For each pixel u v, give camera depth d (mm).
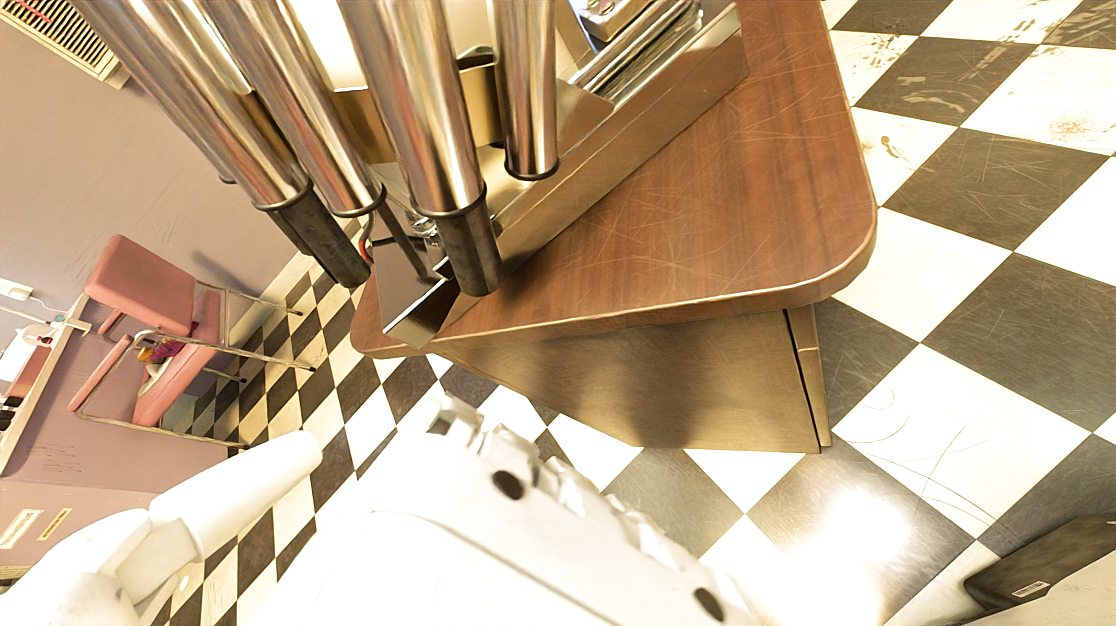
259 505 82
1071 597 418
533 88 207
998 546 626
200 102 198
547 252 339
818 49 279
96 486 1512
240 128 213
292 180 244
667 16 271
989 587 532
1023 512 627
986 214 813
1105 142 761
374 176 235
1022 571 524
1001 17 959
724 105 303
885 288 852
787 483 801
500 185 282
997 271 766
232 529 78
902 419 749
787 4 312
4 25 1567
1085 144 776
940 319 781
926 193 886
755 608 748
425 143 194
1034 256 747
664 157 313
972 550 639
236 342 2628
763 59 302
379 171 293
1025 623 410
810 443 720
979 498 658
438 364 1523
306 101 187
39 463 1444
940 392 737
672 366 454
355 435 1612
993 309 746
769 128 273
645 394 568
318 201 265
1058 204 760
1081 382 652
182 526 72
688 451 924
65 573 56
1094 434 622
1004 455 663
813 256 222
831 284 222
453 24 250
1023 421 667
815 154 247
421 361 1586
